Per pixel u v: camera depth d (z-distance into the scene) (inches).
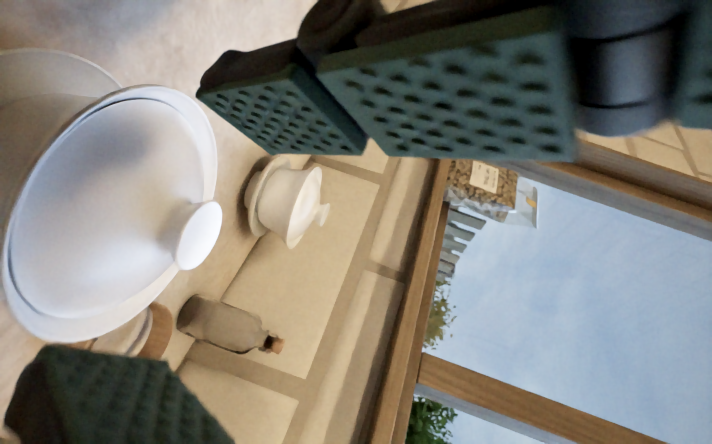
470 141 2.21
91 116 4.21
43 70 5.09
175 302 12.65
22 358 7.28
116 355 2.87
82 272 4.40
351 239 20.99
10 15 5.12
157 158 4.86
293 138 3.13
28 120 4.25
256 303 17.62
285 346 16.61
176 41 8.44
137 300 6.22
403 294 19.26
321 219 15.44
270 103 2.69
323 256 19.95
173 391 2.68
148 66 7.88
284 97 2.56
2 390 7.08
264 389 15.39
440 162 24.69
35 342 7.46
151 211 4.83
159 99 5.20
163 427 2.16
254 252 19.34
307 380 15.97
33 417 2.10
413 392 18.56
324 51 2.22
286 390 15.57
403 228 22.10
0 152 4.03
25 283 4.07
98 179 4.21
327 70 2.09
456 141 2.24
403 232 21.90
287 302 17.94
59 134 3.69
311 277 19.02
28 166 3.55
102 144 4.25
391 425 14.20
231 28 10.34
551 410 19.23
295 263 19.36
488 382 19.55
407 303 17.61
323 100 2.56
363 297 18.81
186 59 8.99
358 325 17.83
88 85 5.81
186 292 13.20
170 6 7.91
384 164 25.51
